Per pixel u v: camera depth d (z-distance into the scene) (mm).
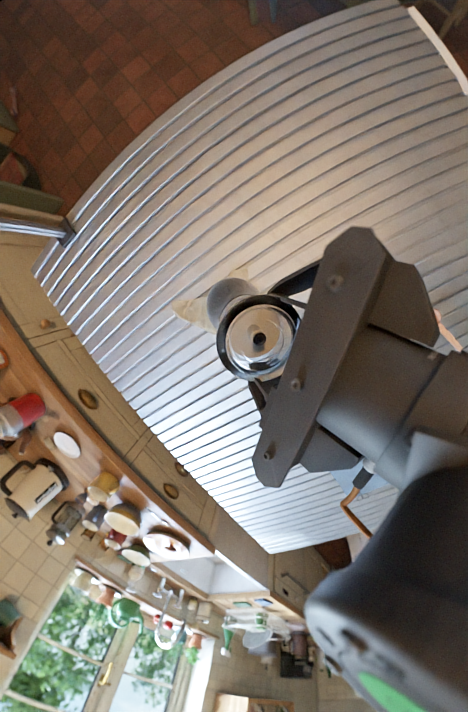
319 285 71
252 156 390
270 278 504
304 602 1457
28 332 682
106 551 1055
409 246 432
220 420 703
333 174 384
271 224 450
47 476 777
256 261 491
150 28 574
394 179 373
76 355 842
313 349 77
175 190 436
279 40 248
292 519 882
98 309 593
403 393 71
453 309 473
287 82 299
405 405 70
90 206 463
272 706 1063
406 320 77
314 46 247
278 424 95
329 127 337
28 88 713
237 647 1376
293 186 408
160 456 1021
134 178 428
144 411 729
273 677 1445
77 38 564
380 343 82
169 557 971
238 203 438
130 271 533
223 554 1030
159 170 422
